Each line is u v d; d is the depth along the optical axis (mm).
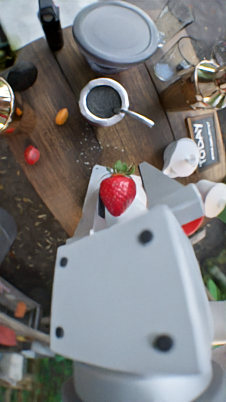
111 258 57
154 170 104
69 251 75
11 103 132
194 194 69
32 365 958
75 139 304
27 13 240
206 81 162
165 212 55
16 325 897
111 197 113
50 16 96
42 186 323
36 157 278
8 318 876
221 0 660
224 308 157
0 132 141
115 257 56
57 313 54
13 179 1085
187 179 410
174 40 250
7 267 1376
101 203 127
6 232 1036
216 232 1997
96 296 50
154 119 326
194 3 706
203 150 380
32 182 314
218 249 2204
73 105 276
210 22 829
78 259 67
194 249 1991
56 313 55
